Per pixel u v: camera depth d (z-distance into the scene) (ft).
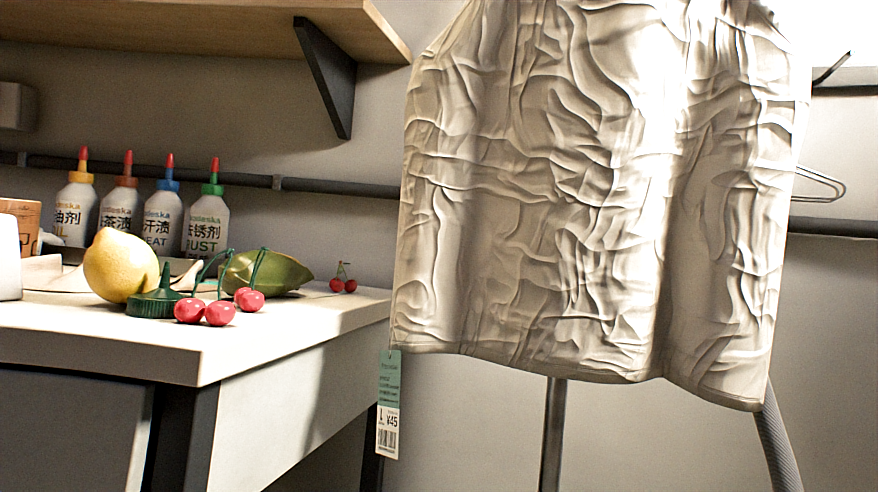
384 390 2.052
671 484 2.879
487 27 2.033
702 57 1.884
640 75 1.824
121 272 1.773
